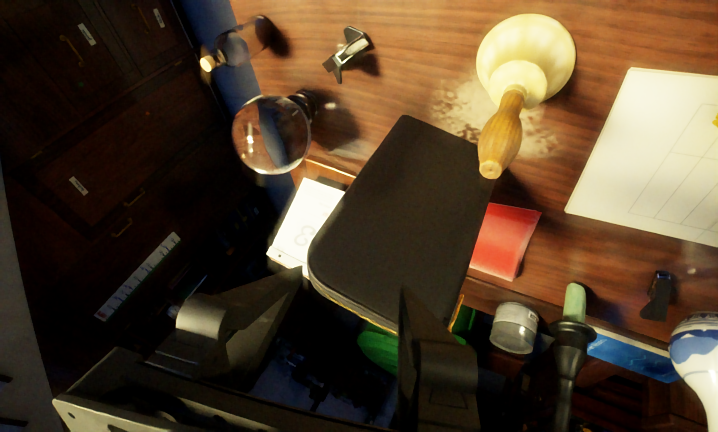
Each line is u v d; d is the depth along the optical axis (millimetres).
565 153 284
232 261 2352
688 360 297
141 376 90
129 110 1331
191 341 105
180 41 1435
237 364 134
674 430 595
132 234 1519
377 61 317
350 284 228
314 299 3090
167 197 1651
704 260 278
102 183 1316
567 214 333
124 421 71
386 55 307
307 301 3086
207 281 2259
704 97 192
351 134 418
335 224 257
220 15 1342
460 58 272
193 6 1374
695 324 309
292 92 413
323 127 435
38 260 1151
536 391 2132
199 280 2120
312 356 4070
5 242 1034
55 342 1281
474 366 93
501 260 426
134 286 1602
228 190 2054
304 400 4092
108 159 1311
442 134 335
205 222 1951
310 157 493
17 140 990
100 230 1360
